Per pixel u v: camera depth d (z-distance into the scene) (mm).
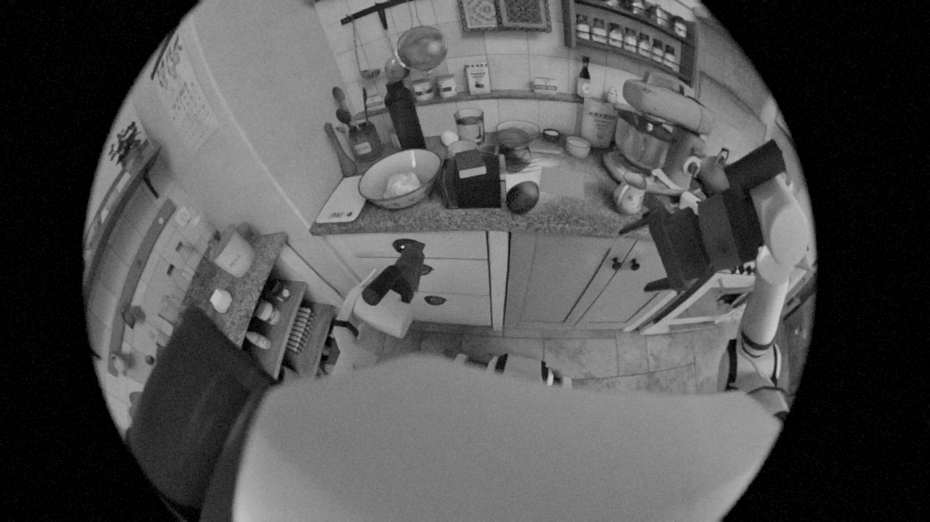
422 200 629
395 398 57
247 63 266
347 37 509
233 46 185
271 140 465
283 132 499
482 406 57
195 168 426
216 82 208
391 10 426
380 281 394
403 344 1356
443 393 62
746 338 110
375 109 773
